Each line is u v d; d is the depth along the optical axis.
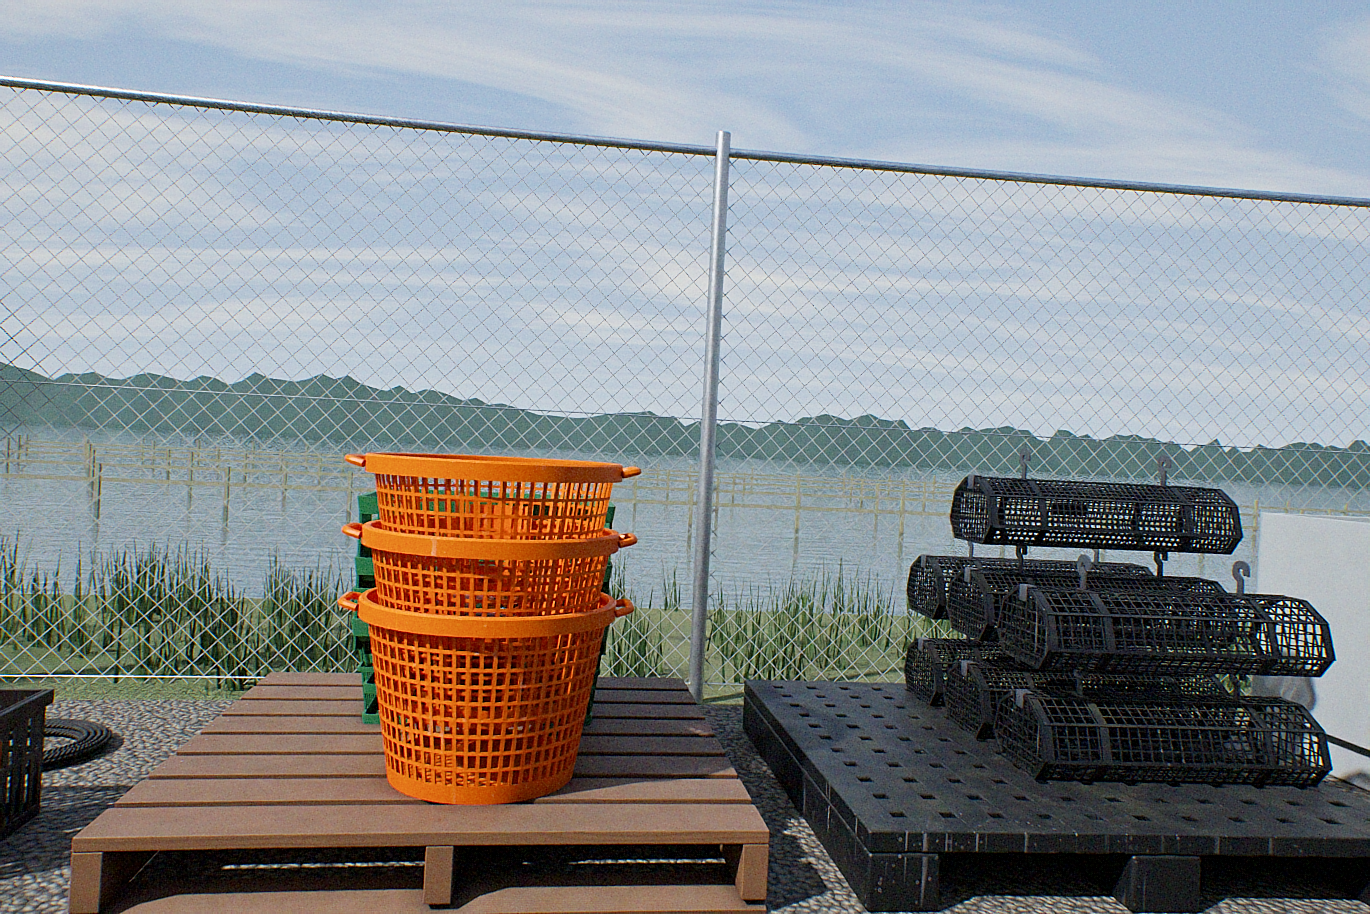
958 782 2.176
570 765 2.009
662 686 2.854
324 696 2.583
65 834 2.044
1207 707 2.443
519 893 1.799
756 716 2.808
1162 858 1.919
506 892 1.800
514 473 1.803
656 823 1.824
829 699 2.805
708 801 1.965
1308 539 2.943
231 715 2.404
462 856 2.004
